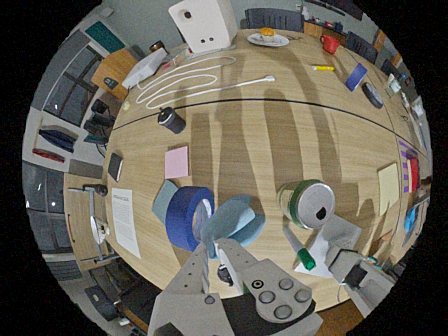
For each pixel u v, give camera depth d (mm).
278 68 284
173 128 284
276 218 220
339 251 106
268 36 285
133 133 389
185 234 137
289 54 287
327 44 204
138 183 329
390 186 111
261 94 279
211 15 190
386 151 137
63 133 416
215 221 101
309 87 248
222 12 183
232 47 357
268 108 267
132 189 334
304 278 163
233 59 336
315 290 137
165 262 257
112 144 445
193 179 280
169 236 144
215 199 258
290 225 209
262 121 265
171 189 278
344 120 207
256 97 280
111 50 673
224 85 314
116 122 483
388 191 114
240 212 105
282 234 209
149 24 695
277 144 247
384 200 118
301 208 112
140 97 445
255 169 249
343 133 205
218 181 264
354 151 189
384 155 141
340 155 202
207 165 277
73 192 572
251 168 252
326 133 220
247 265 53
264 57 307
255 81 287
